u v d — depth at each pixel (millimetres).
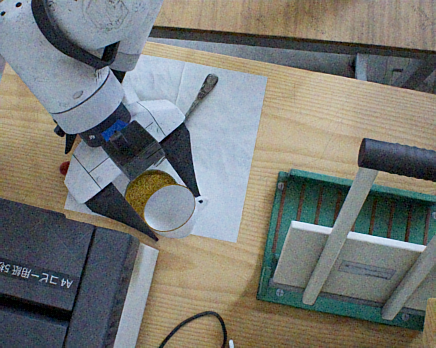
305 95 952
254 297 888
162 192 695
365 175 593
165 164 930
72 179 588
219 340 876
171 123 610
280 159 931
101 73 537
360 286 802
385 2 1039
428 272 714
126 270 617
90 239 605
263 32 1029
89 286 594
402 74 1214
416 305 816
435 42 1022
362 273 773
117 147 514
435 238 668
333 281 804
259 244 904
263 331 878
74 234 605
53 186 925
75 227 607
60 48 487
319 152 932
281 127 941
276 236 893
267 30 1029
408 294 762
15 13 474
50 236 605
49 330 586
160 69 961
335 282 805
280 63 1862
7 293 594
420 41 1023
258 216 913
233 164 928
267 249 890
